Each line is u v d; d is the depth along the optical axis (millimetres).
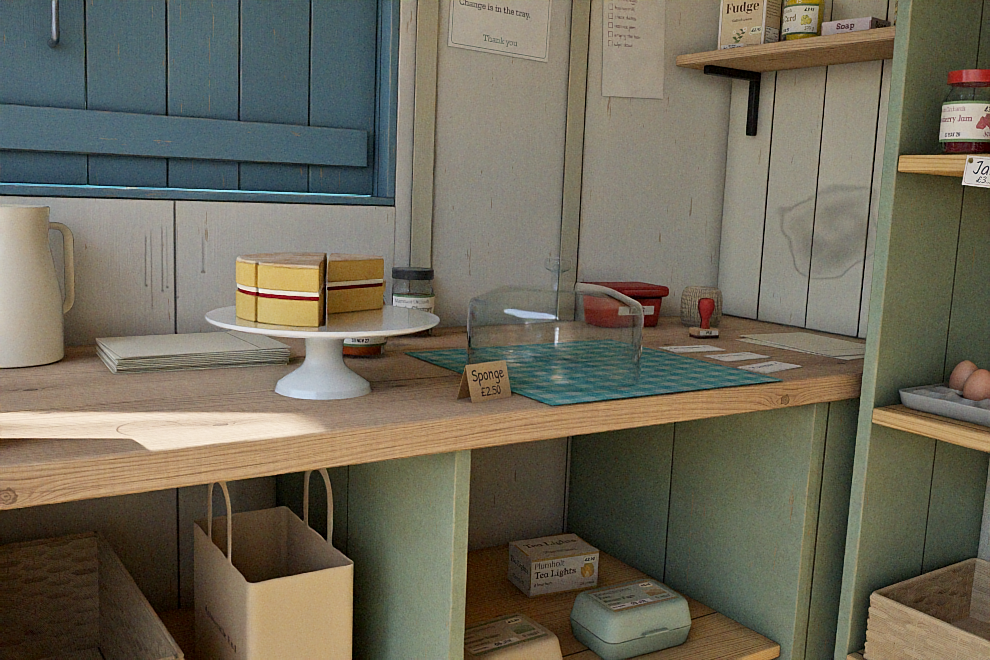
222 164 1414
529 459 1751
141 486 807
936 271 1324
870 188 1635
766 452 1392
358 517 1220
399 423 937
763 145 1828
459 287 1615
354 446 912
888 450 1323
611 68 1721
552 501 1795
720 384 1187
